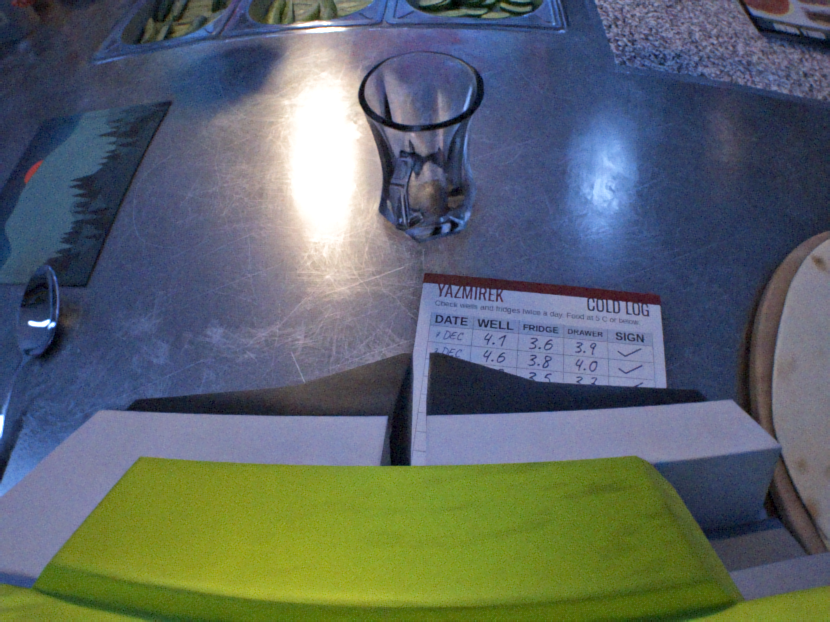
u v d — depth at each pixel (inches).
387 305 11.91
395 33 17.05
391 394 2.64
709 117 14.37
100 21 20.52
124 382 11.40
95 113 16.50
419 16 17.48
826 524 8.08
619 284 11.77
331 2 19.77
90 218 13.92
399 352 11.34
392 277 12.25
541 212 12.87
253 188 13.92
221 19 18.72
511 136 14.20
